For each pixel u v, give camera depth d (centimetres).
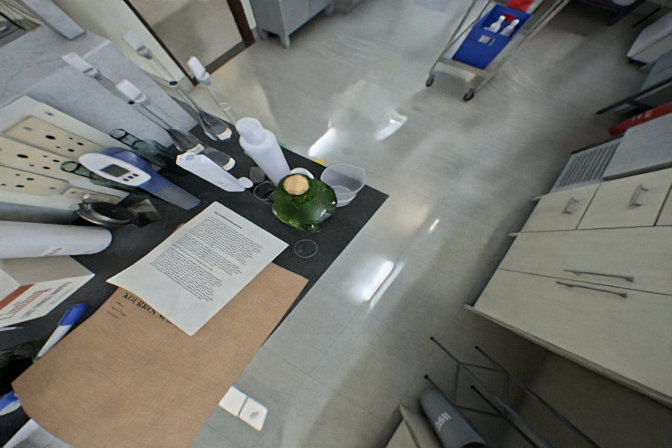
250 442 90.8
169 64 127.5
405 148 134.0
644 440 64.8
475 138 136.1
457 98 145.7
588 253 74.8
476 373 98.2
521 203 122.9
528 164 130.5
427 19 169.3
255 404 94.8
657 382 44.9
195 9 173.2
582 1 175.1
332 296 108.1
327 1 156.3
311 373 98.2
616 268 65.0
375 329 103.6
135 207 33.0
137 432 22.2
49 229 24.7
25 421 25.2
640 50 146.3
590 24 167.4
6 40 36.9
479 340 102.2
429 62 155.6
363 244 116.0
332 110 142.8
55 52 21.4
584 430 75.2
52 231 24.8
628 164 88.0
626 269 62.9
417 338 102.4
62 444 24.2
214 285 29.1
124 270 29.1
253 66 154.6
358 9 172.9
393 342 101.9
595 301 63.4
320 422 92.8
